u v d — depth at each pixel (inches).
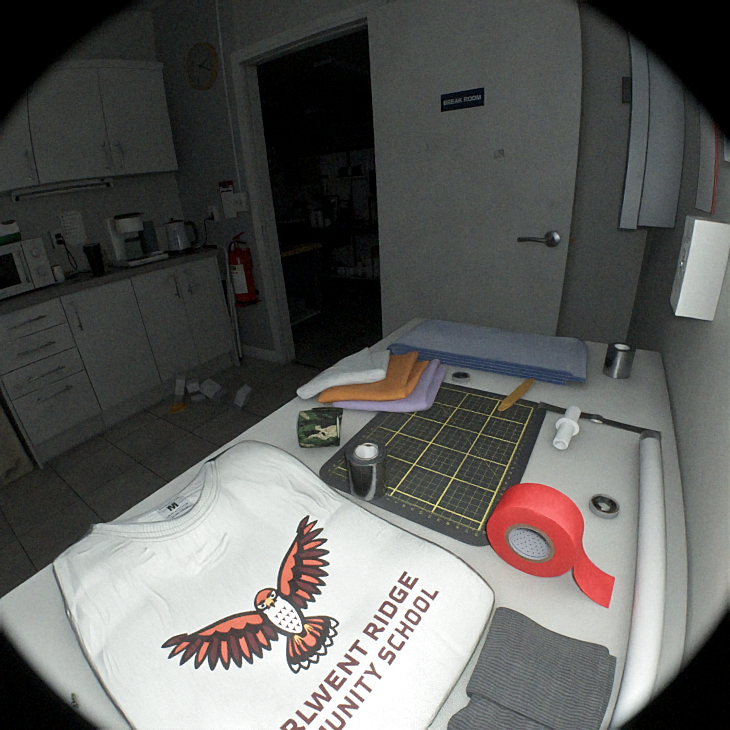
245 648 10.05
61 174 75.00
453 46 54.47
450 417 21.77
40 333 71.35
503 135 55.65
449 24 53.23
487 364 26.51
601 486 16.10
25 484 71.44
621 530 13.86
